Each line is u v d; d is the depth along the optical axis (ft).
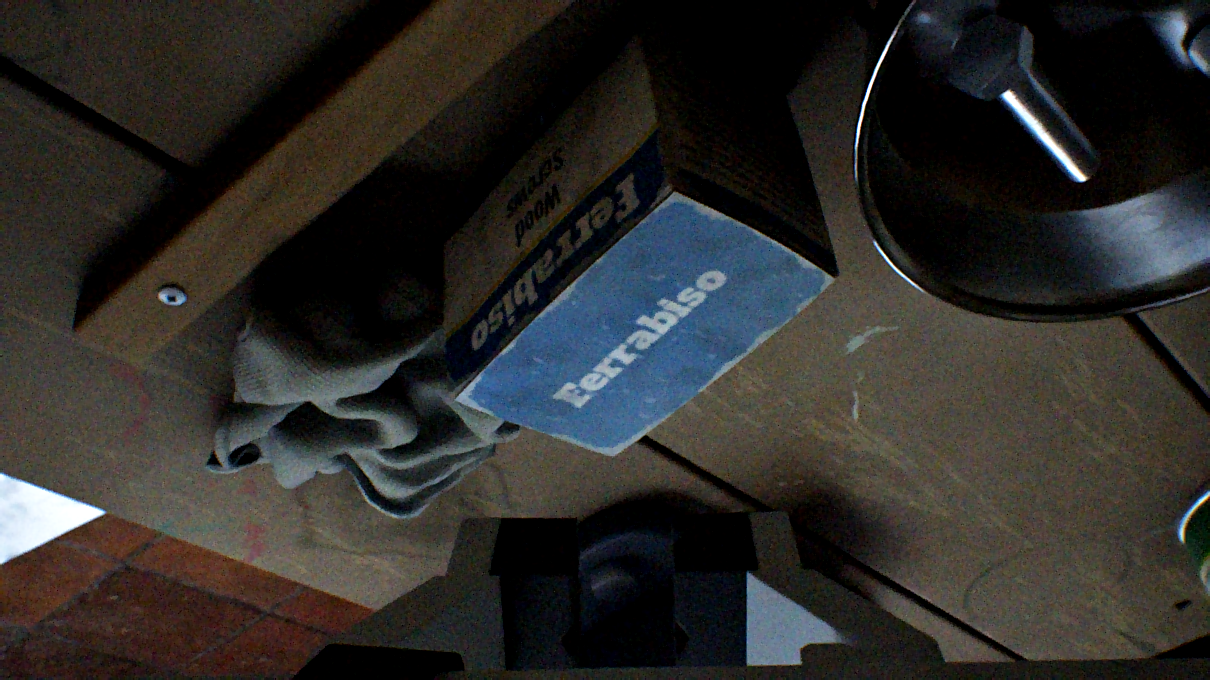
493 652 0.455
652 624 1.514
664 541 1.435
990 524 1.601
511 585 0.454
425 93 0.894
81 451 1.238
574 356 0.903
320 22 0.890
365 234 1.058
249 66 0.911
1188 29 0.949
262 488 1.328
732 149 0.859
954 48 0.912
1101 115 1.007
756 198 0.842
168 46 0.889
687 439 1.361
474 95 0.958
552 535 0.481
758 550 0.464
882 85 0.953
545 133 0.940
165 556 6.701
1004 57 0.878
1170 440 1.496
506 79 0.951
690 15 0.927
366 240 1.064
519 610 0.458
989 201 1.069
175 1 0.862
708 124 0.856
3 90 0.900
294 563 1.454
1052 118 0.944
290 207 0.962
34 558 6.553
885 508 1.534
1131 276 1.060
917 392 1.348
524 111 0.977
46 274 1.046
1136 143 1.038
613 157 0.850
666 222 0.811
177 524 1.360
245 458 1.219
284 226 0.976
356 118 0.903
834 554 1.613
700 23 0.934
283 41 0.898
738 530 0.480
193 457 1.270
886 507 1.532
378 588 1.524
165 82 0.912
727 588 0.453
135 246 1.020
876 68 0.812
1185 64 0.976
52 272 1.045
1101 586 1.788
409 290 1.040
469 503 1.403
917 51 0.931
